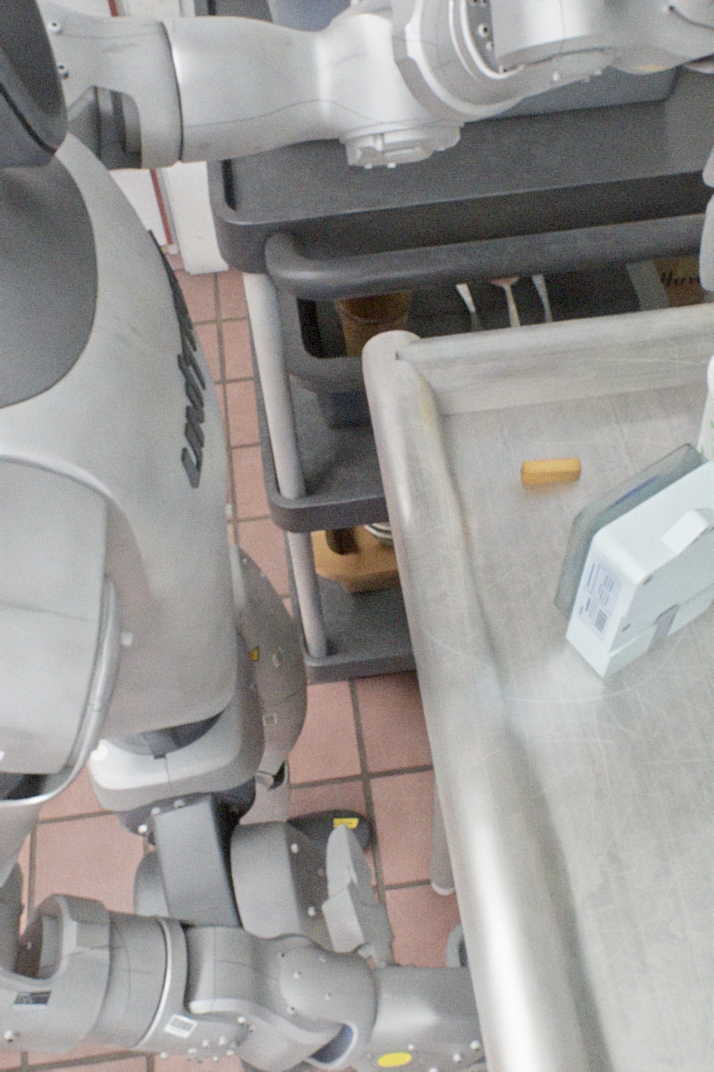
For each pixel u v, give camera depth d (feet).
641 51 1.328
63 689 1.032
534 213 2.513
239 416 5.924
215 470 1.433
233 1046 1.633
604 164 2.605
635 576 1.532
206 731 2.168
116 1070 4.087
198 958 1.650
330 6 2.355
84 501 1.120
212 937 1.676
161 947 1.598
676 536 1.545
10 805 1.092
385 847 4.530
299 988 1.703
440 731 1.652
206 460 1.391
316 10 2.360
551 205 2.499
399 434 1.968
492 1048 1.411
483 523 2.000
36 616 1.032
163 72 1.550
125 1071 4.083
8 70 0.923
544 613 1.886
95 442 1.148
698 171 2.472
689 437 2.096
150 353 1.291
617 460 2.071
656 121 2.693
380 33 1.596
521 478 2.053
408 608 1.817
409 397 2.013
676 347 2.083
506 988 1.423
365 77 1.624
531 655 1.840
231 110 1.602
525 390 2.115
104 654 1.057
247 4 3.080
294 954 1.749
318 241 2.498
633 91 2.693
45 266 1.197
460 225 2.514
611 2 1.231
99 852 4.569
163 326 1.361
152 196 6.284
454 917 4.355
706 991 1.526
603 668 1.772
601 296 3.666
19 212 1.211
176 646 1.470
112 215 1.377
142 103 1.553
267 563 5.367
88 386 1.168
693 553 1.583
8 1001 1.422
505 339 2.087
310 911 2.235
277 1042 1.687
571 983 1.530
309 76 1.662
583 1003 1.521
